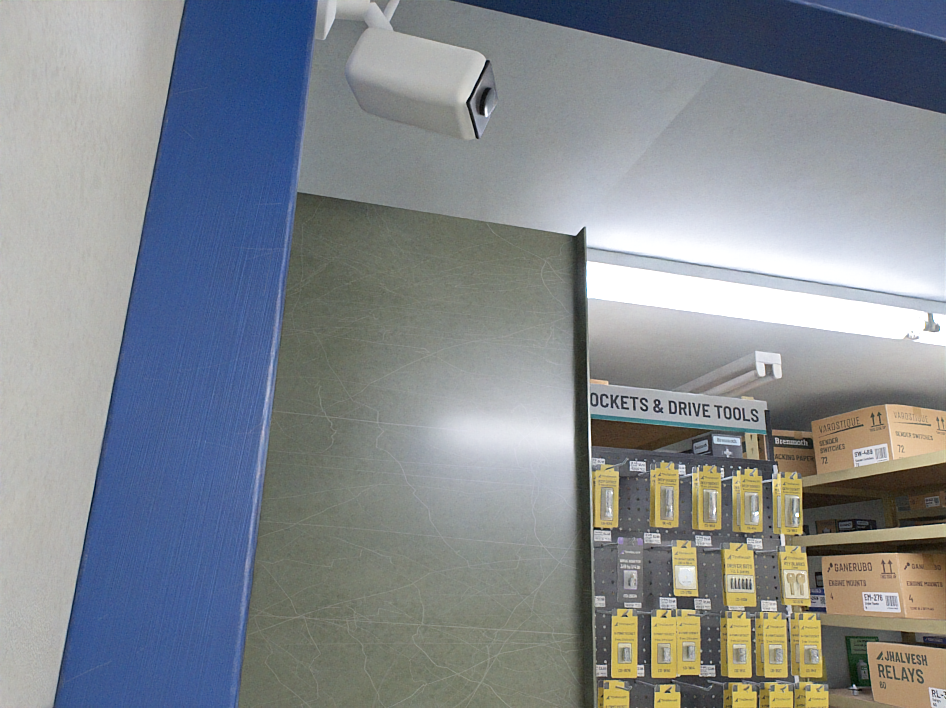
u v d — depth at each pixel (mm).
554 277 700
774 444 3754
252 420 438
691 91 1392
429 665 568
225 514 418
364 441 606
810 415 3844
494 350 661
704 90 1391
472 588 594
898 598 2775
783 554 1737
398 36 559
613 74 1317
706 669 1755
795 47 734
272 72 510
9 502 279
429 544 596
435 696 563
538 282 694
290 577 561
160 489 413
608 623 1730
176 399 430
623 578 1623
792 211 1817
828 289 2225
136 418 421
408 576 584
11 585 292
